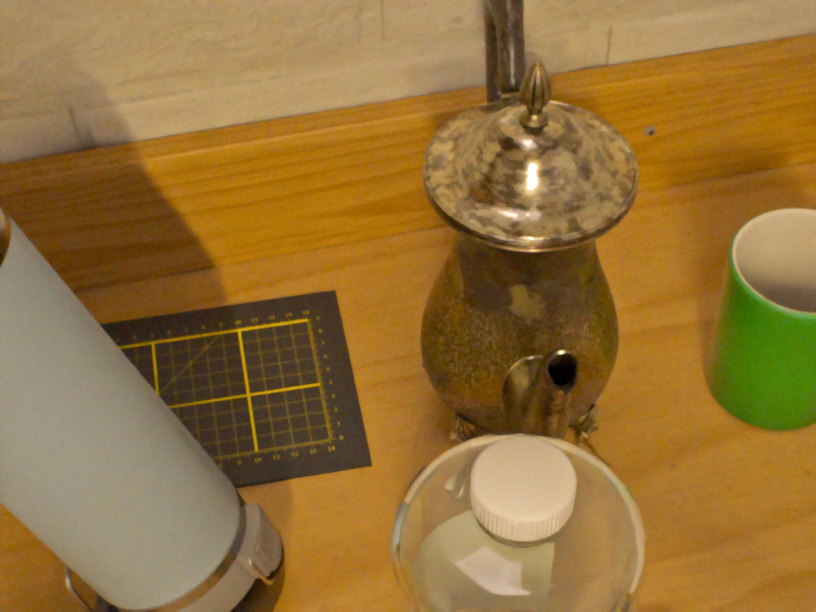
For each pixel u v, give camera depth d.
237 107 0.753
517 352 0.636
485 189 0.582
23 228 0.754
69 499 0.543
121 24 0.695
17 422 0.509
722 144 0.841
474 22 0.748
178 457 0.577
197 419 0.737
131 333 0.777
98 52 0.704
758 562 0.682
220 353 0.767
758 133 0.841
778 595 0.670
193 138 0.750
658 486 0.712
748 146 0.848
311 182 0.781
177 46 0.713
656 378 0.759
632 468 0.720
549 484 0.454
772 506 0.704
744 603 0.667
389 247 0.825
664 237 0.830
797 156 0.866
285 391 0.750
